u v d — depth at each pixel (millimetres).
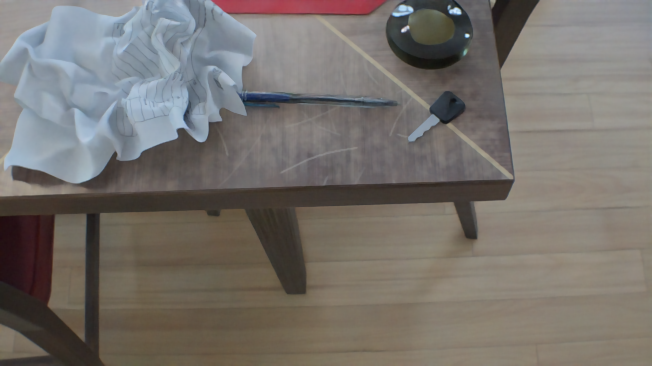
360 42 656
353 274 1350
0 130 640
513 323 1299
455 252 1357
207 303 1342
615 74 1489
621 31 1531
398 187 604
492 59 643
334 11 668
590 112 1457
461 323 1304
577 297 1311
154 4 636
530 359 1271
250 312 1332
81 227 1413
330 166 610
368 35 659
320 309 1328
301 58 653
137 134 614
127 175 616
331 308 1328
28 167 605
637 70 1491
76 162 622
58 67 615
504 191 615
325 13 668
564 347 1276
